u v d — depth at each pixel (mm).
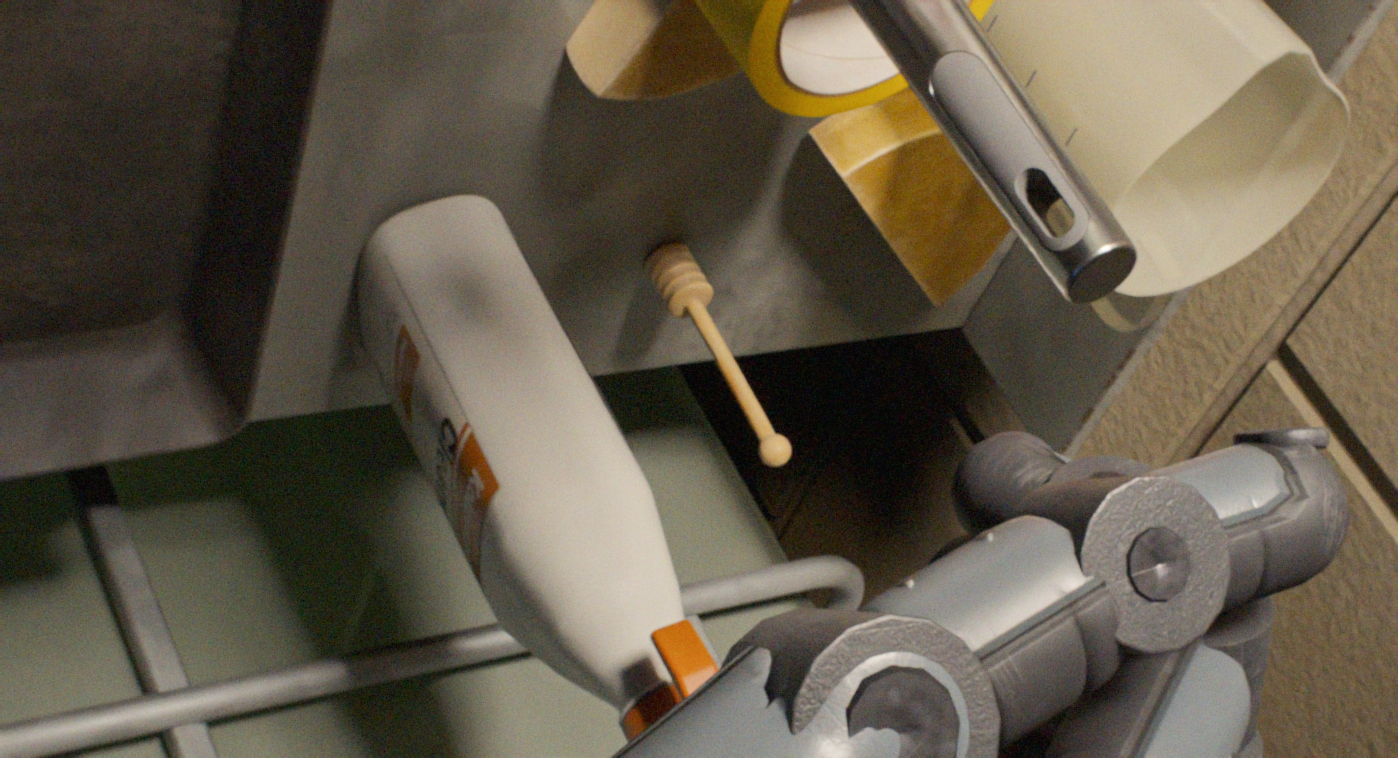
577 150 781
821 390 1258
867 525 1241
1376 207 907
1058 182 450
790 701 195
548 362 727
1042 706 209
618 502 701
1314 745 974
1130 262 450
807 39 715
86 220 684
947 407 1167
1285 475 223
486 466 708
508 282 745
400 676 901
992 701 203
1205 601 216
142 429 723
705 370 1362
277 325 778
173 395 735
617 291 864
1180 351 1009
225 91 663
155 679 859
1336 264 930
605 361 901
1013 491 264
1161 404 1025
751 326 934
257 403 809
